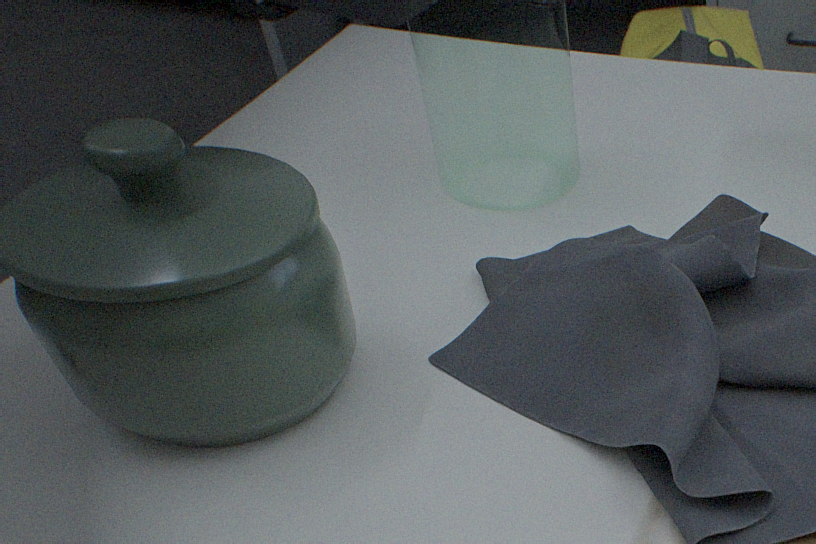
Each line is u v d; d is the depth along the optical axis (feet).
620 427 1.188
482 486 1.177
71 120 7.390
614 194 1.663
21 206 1.145
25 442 1.241
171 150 1.095
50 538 1.130
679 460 1.104
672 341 1.226
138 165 1.077
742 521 1.110
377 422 1.262
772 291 1.391
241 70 8.033
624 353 1.252
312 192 1.186
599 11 8.905
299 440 1.239
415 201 1.651
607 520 1.135
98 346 1.090
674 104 1.894
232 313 1.098
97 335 1.084
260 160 1.228
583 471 1.193
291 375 1.176
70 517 1.152
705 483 1.134
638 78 1.975
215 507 1.160
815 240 1.552
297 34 7.573
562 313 1.300
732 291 1.421
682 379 1.170
